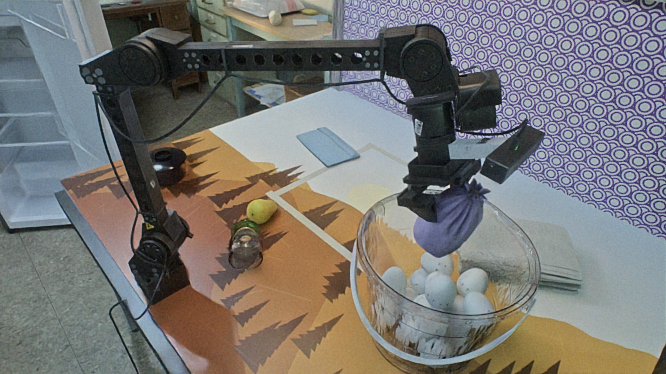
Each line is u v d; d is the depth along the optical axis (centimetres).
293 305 91.5
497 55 127.7
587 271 103.4
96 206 115.3
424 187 60.2
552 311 93.2
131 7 282.1
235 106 333.9
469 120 54.8
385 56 53.1
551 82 119.3
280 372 79.1
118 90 64.7
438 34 52.8
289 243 106.9
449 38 137.3
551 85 119.6
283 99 296.9
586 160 120.7
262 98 296.2
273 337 85.0
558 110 120.9
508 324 89.9
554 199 126.8
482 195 58.2
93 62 58.9
